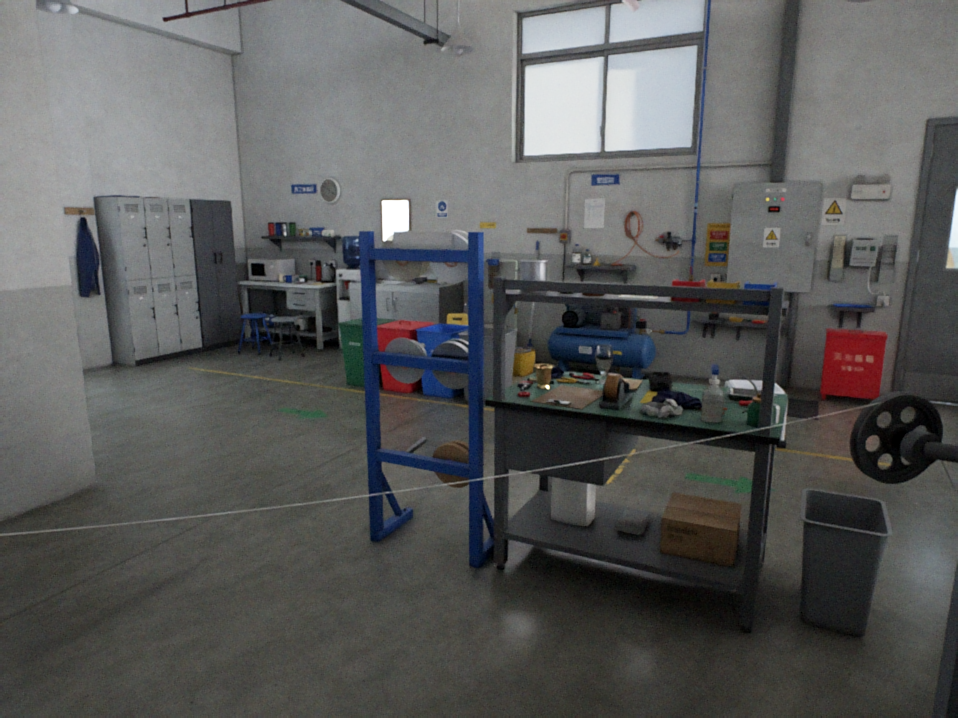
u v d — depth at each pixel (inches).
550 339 265.63
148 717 82.79
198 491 152.20
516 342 289.17
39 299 140.18
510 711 83.68
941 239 216.00
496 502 115.17
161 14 290.64
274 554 123.30
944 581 113.60
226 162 338.43
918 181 215.93
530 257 282.11
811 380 241.30
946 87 208.22
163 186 307.33
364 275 117.58
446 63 283.20
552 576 115.46
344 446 182.47
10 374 136.42
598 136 266.11
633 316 266.68
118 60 282.47
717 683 88.66
